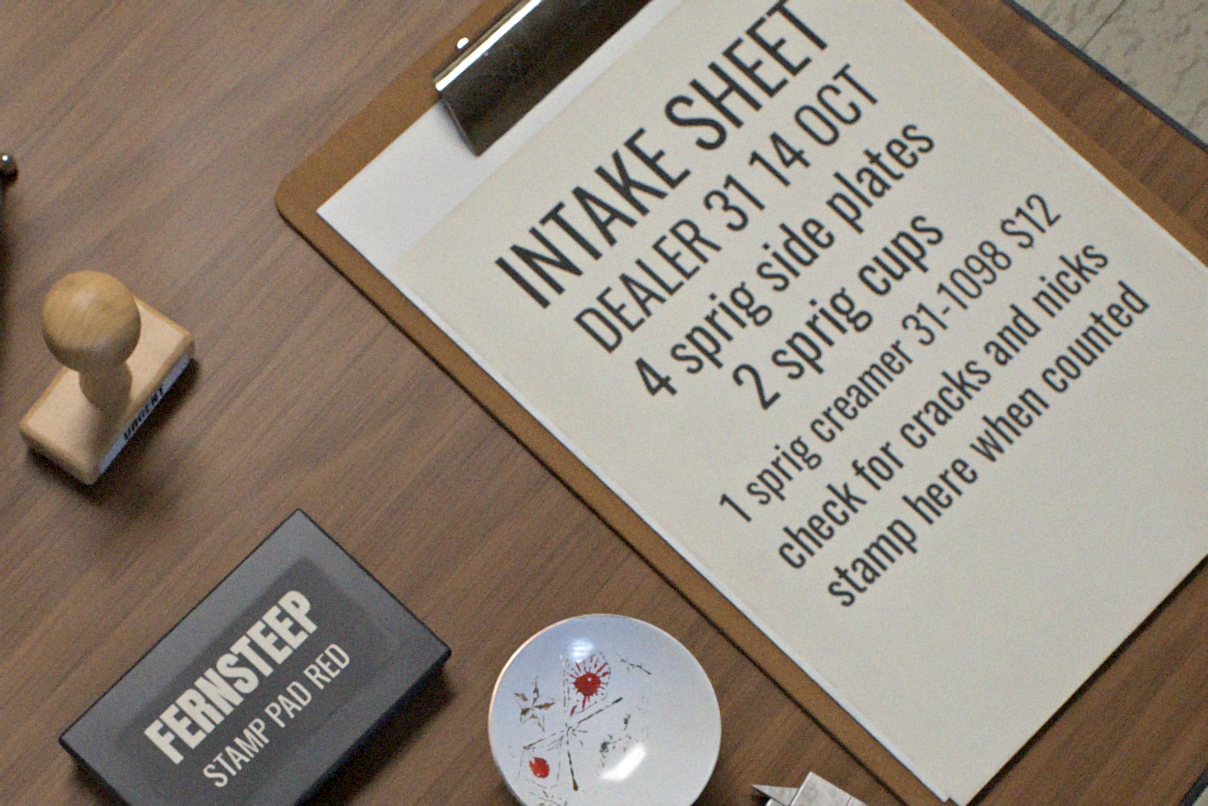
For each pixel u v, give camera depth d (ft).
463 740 2.609
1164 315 2.746
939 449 2.696
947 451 2.696
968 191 2.773
